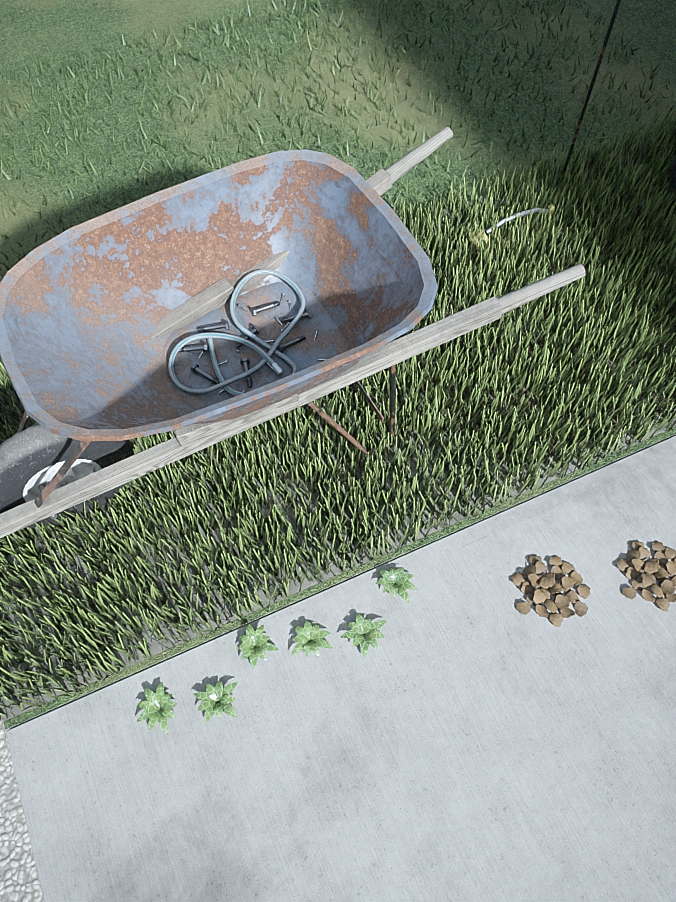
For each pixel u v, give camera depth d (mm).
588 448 2054
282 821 1637
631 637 1841
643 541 1970
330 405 2111
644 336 2313
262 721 1743
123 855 1604
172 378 1776
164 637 1753
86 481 1750
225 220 1823
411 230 2548
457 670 1801
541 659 1814
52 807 1652
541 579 1897
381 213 1711
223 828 1630
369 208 1737
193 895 1567
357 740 1721
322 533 1982
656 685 1783
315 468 2081
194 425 1702
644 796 1661
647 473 2072
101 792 1667
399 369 2231
